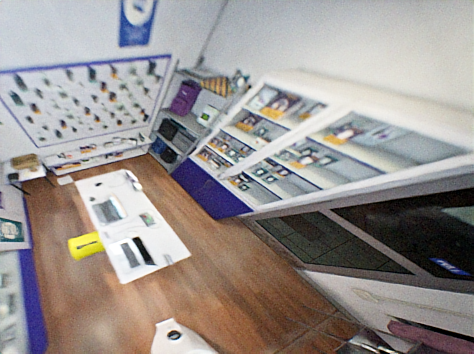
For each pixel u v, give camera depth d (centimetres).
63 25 114.5
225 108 142.3
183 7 128.5
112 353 141.7
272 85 109.2
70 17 111.9
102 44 133.4
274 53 122.9
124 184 175.9
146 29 133.9
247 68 141.9
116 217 148.4
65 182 268.5
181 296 168.4
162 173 283.6
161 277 179.7
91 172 285.0
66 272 182.7
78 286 174.0
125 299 166.7
